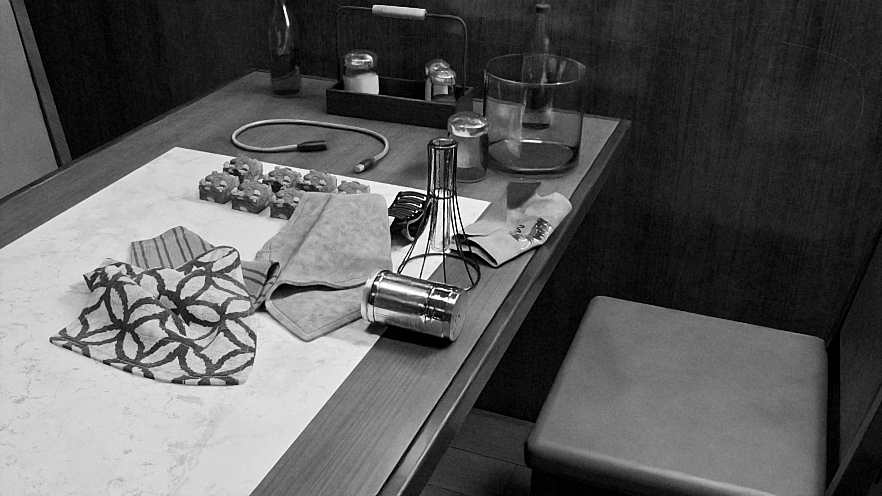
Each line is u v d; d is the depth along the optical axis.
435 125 1.542
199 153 1.438
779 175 1.611
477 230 1.172
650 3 1.565
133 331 0.965
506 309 1.044
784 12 1.491
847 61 1.487
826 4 1.462
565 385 1.379
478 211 1.265
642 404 1.340
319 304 1.030
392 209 1.184
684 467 1.220
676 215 1.716
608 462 1.235
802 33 1.495
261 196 1.250
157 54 1.999
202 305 0.994
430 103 1.528
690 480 1.203
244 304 1.007
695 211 1.698
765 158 1.607
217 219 1.236
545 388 2.002
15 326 1.000
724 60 1.561
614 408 1.331
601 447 1.255
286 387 0.911
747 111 1.583
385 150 1.439
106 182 1.340
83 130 2.178
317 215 1.148
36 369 0.931
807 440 1.270
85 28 2.042
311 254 1.077
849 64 1.488
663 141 1.663
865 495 1.120
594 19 1.613
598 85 1.663
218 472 0.801
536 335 1.950
